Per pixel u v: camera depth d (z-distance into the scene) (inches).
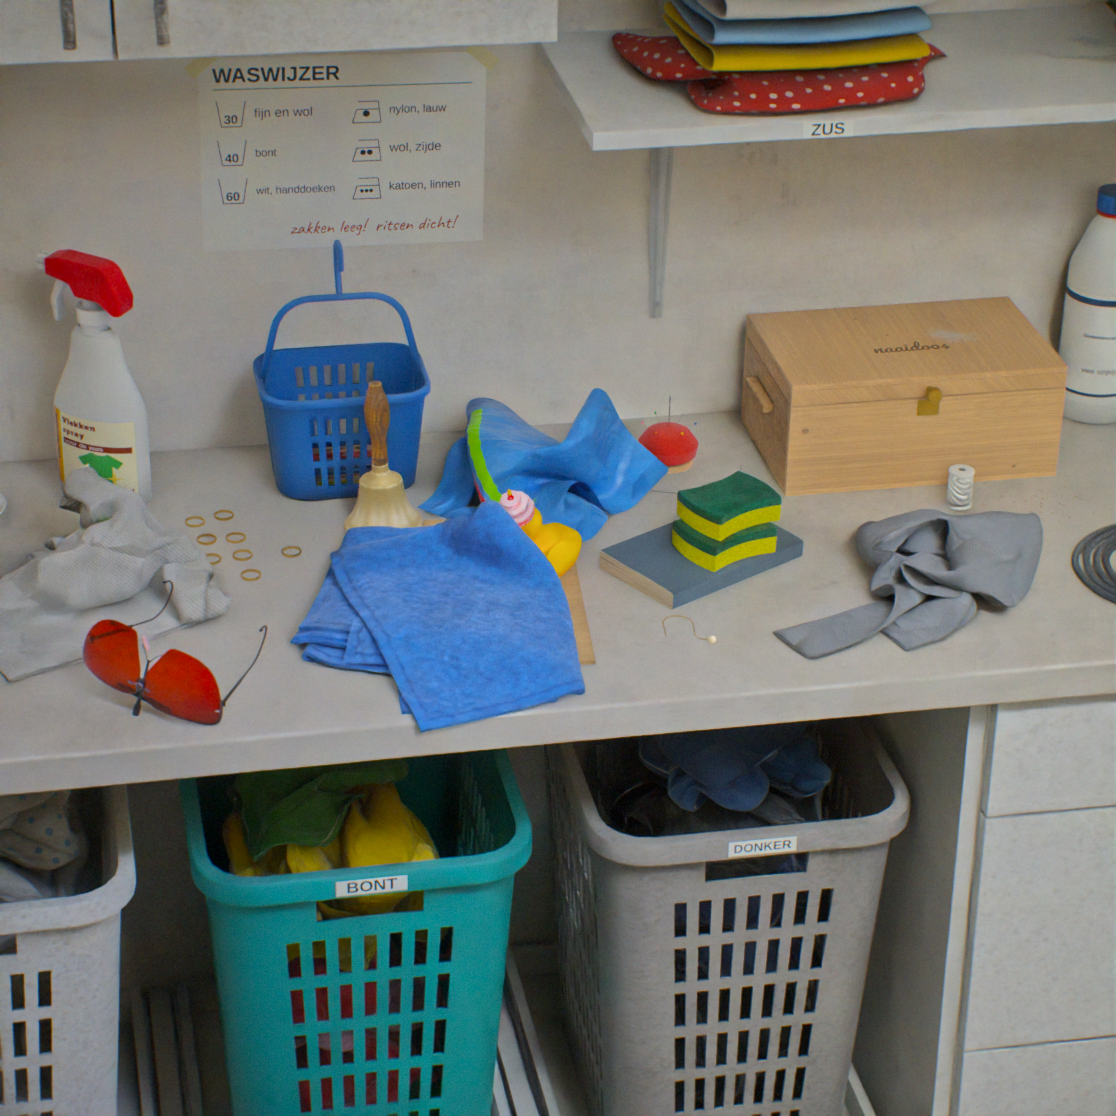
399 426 115.92
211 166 115.82
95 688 103.96
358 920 110.72
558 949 129.59
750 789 116.42
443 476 117.60
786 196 121.49
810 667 106.09
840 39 107.03
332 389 119.77
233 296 118.70
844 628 108.10
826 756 129.65
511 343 122.21
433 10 100.95
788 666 106.13
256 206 116.99
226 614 108.89
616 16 116.22
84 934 108.59
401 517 114.19
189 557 109.49
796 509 117.36
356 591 108.30
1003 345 119.81
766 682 105.08
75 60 99.31
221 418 121.21
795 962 118.39
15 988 112.77
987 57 113.78
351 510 116.63
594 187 119.56
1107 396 124.11
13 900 111.52
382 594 107.64
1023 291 125.92
